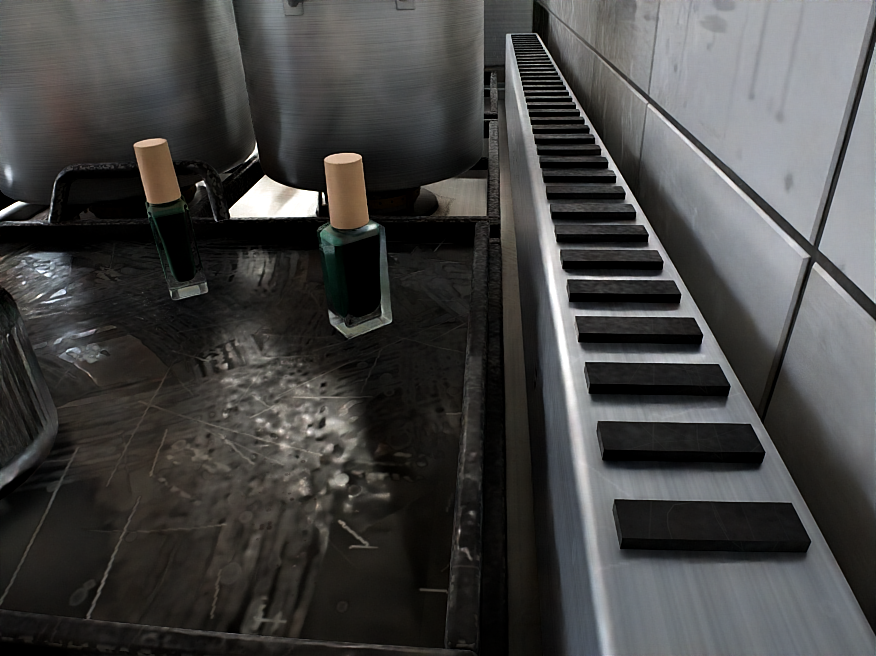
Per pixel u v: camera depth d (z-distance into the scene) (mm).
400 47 500
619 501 150
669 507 147
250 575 201
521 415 369
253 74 546
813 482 191
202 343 327
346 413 272
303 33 491
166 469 245
